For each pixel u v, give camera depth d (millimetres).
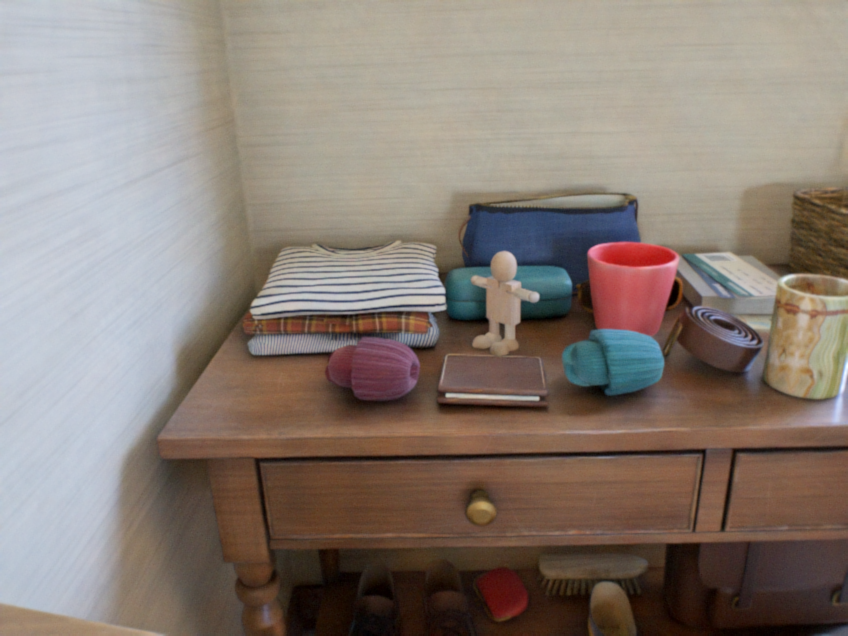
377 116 1041
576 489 699
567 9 982
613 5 978
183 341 814
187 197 838
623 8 979
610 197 1000
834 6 971
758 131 1037
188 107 848
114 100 650
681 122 1035
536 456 685
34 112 518
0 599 462
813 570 1025
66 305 558
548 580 1246
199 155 884
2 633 326
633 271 781
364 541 728
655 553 1326
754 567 1019
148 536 702
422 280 844
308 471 697
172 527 765
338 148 1059
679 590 1104
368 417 674
